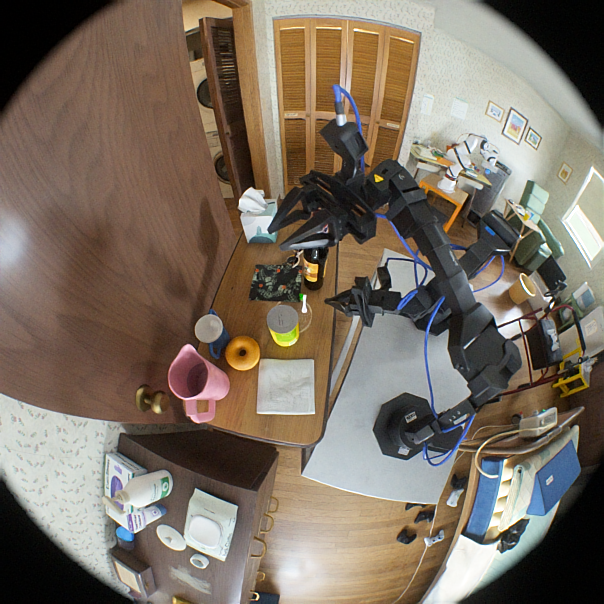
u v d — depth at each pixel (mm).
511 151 1299
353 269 1686
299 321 583
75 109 92
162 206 426
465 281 224
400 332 640
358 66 931
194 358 418
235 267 696
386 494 367
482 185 1507
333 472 423
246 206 647
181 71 302
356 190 250
